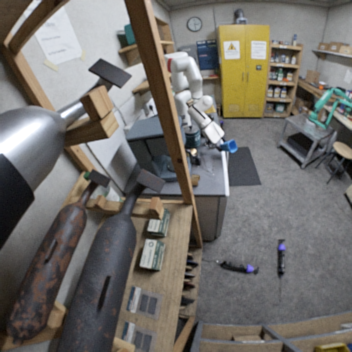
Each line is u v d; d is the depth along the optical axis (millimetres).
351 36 842
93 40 487
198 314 905
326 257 886
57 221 294
